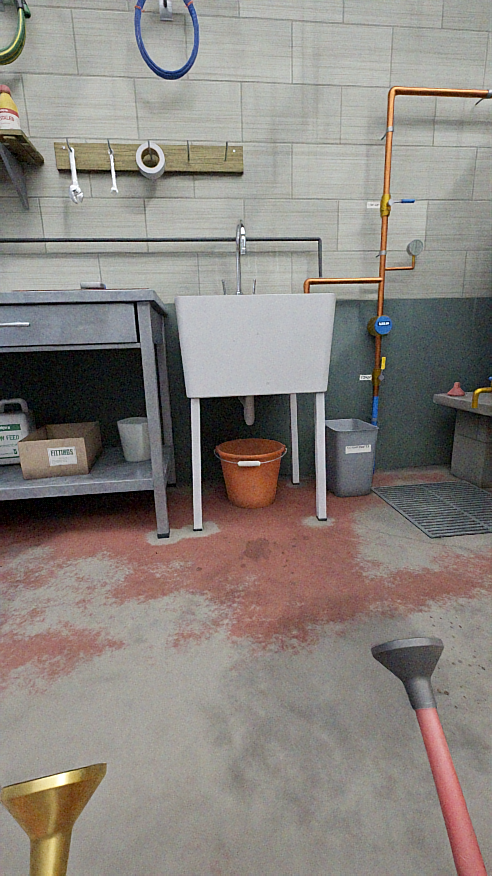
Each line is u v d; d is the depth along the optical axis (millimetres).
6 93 1446
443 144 1776
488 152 1807
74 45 1534
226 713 737
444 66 1702
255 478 1596
